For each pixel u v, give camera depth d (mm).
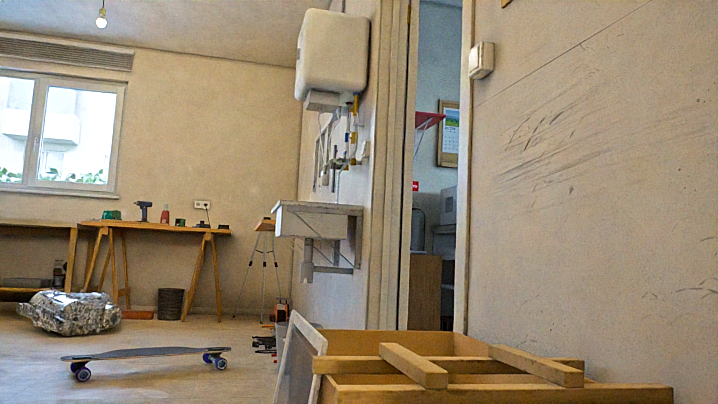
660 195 730
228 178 5148
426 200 3745
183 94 5130
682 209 692
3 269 4612
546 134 1017
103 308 3560
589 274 863
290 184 5285
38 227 4661
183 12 4285
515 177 1119
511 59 1175
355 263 2419
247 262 5108
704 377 642
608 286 818
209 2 4092
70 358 2353
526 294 1043
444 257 3499
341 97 2673
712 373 632
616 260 805
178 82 5130
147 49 5094
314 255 3852
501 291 1141
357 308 2423
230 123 5208
